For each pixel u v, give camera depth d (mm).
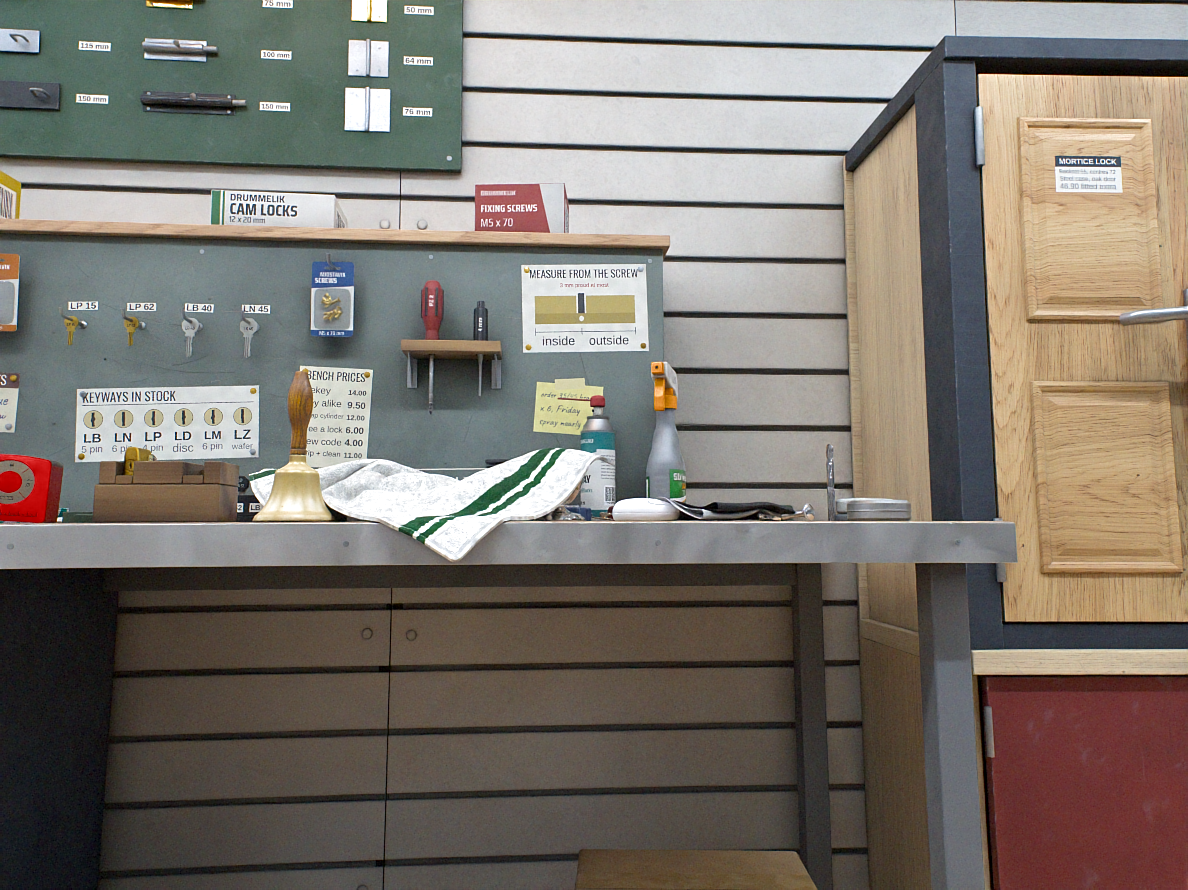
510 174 1543
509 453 1298
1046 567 1128
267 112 1508
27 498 891
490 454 1296
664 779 1449
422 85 1531
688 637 1477
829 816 1380
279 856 1398
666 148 1579
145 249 1295
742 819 1450
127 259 1292
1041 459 1143
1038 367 1162
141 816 1391
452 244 1327
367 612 1446
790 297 1553
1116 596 1135
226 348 1288
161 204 1497
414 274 1318
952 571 946
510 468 1007
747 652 1480
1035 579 1131
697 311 1539
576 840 1430
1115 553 1139
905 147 1351
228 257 1302
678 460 1228
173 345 1283
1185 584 1143
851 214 1562
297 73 1519
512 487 977
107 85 1495
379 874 1404
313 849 1402
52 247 1287
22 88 1478
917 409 1300
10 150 1472
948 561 903
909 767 1293
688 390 1523
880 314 1440
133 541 853
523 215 1364
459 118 1529
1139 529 1143
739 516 921
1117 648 1132
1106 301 1175
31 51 1486
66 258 1287
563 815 1432
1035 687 1121
